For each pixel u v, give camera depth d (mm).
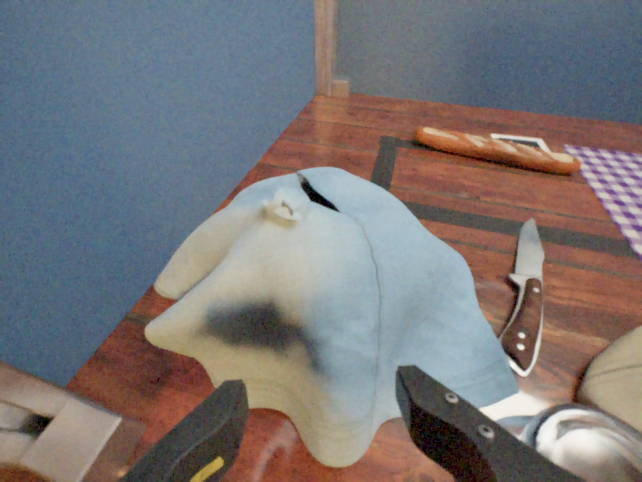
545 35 494
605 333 242
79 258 200
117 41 195
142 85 220
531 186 396
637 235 327
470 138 444
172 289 194
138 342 234
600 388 198
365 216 203
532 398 206
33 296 177
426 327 218
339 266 155
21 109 153
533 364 208
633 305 262
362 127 527
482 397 203
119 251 231
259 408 201
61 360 203
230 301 152
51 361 196
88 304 214
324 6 529
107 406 201
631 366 205
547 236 326
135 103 217
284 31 434
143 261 258
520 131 520
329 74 602
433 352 220
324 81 624
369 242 174
